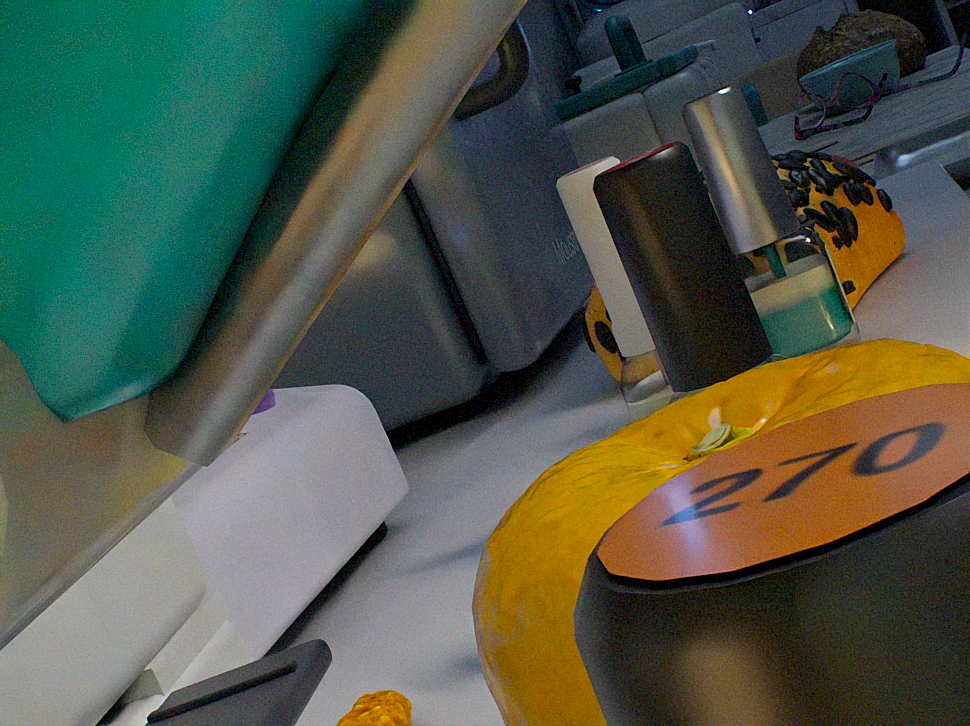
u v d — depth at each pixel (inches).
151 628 7.70
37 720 6.44
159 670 7.70
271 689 7.02
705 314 10.05
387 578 14.58
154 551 8.05
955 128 39.81
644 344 13.03
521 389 21.68
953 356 6.45
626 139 32.55
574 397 19.44
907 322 15.80
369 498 15.49
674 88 32.16
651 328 10.33
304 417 15.25
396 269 20.50
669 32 106.88
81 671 6.91
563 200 13.07
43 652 6.68
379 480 15.86
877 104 61.70
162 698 7.62
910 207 22.84
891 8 168.68
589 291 24.37
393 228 20.39
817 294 15.20
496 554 6.53
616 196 10.05
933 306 16.00
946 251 18.51
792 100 100.74
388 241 20.43
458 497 16.67
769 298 15.26
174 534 8.35
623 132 32.53
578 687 5.84
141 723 7.34
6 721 6.23
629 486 6.12
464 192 20.11
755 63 105.93
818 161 18.74
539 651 6.01
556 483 6.61
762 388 6.95
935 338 14.68
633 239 10.09
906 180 25.74
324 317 20.91
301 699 6.98
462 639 11.81
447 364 20.66
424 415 21.05
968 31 167.62
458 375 20.68
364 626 13.31
